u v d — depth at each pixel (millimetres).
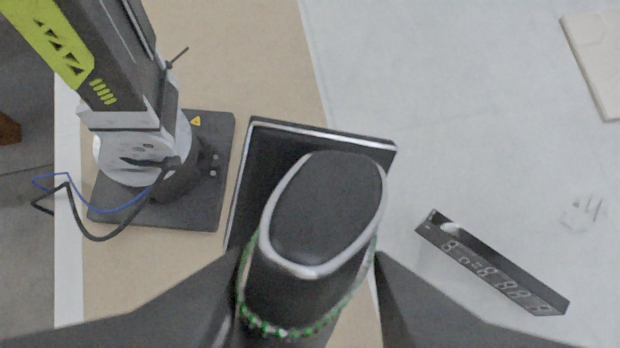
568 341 428
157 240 468
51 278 1350
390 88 533
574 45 544
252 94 533
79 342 77
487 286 447
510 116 518
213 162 476
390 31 564
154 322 84
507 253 460
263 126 148
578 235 465
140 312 88
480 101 526
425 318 88
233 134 511
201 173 479
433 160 499
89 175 496
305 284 97
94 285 452
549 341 81
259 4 583
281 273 96
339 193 125
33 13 204
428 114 520
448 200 481
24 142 1518
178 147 417
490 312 439
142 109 298
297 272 95
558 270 453
